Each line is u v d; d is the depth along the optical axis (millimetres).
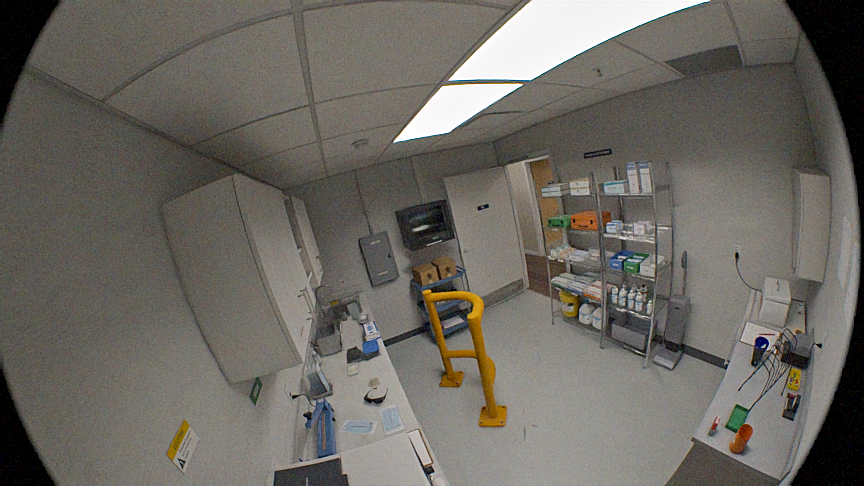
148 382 342
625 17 534
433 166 3537
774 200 637
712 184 1166
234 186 679
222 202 664
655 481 766
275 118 974
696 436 450
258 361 745
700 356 1419
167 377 420
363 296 3204
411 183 3470
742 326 748
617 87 1457
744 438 247
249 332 729
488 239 3794
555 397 1926
